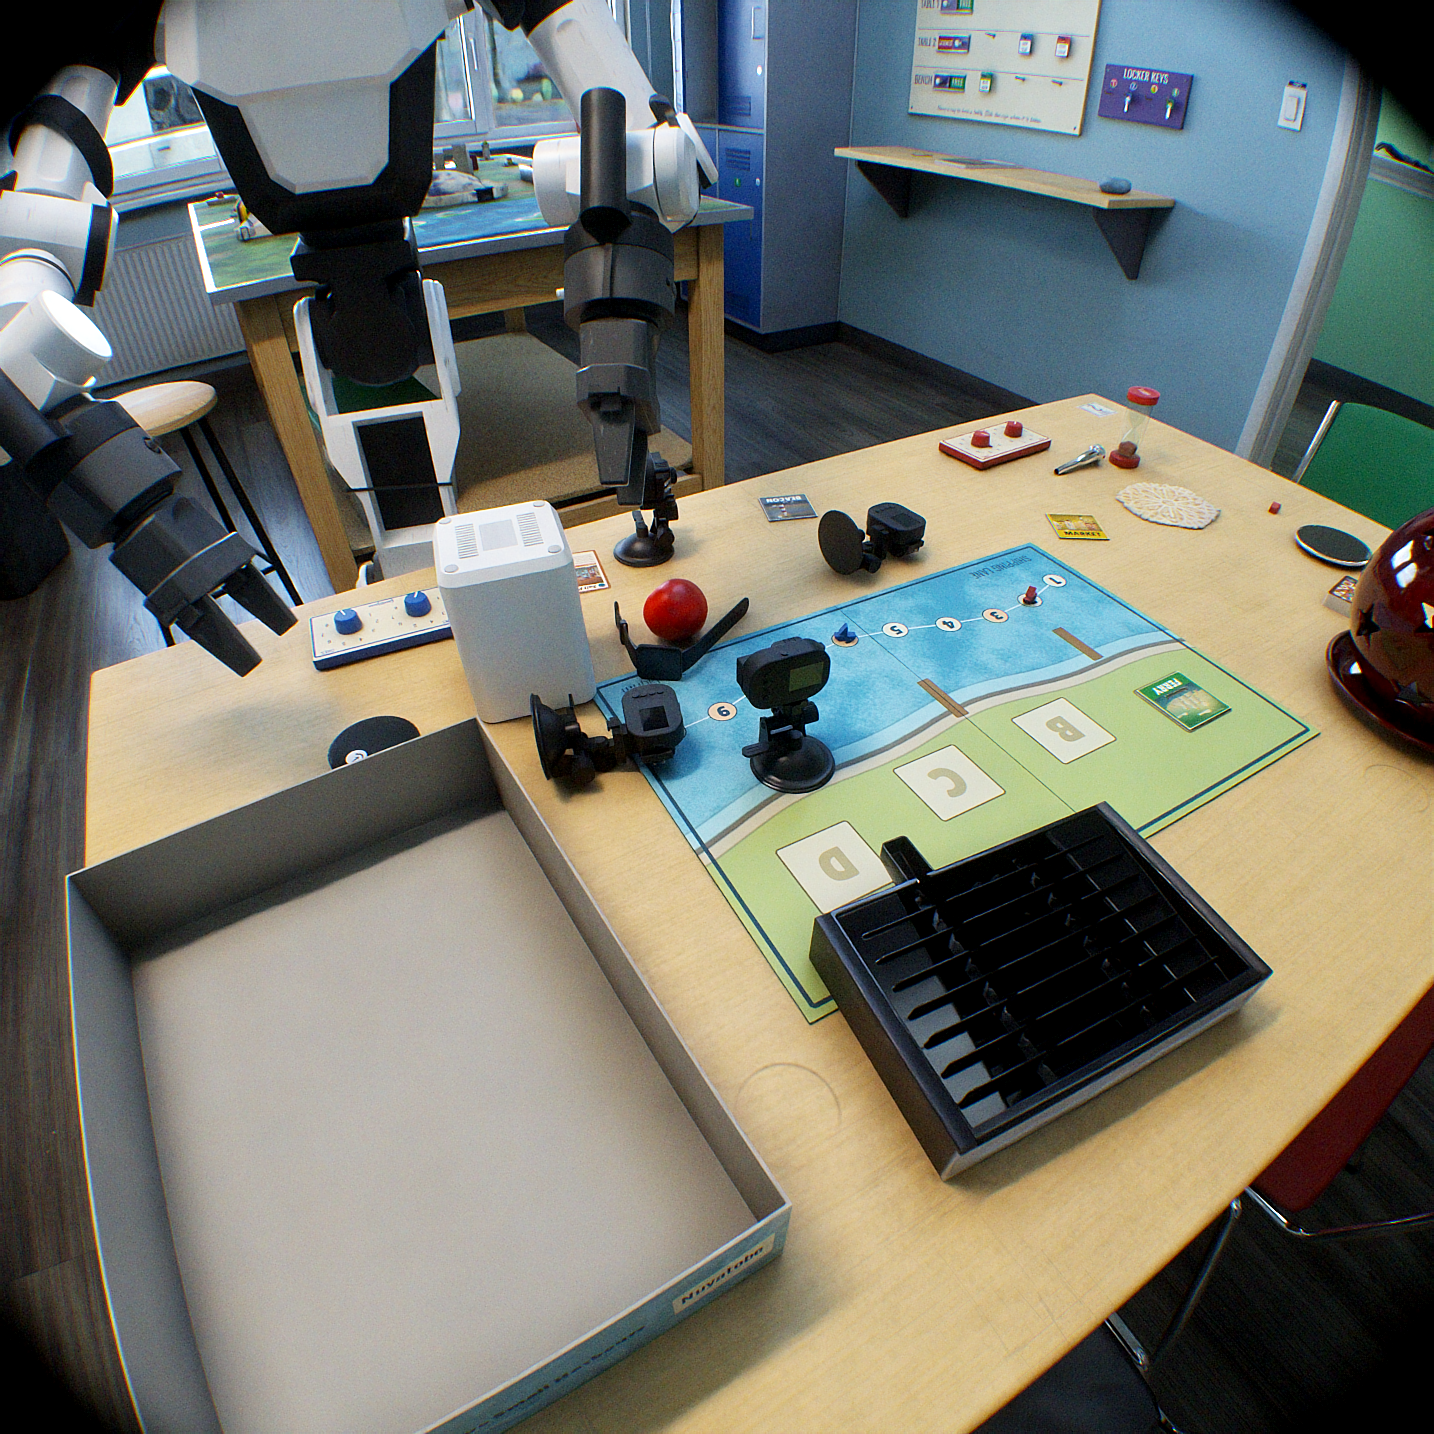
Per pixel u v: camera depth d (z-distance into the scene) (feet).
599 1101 1.522
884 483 3.477
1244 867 1.917
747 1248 1.157
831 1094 1.535
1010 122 8.618
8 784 5.595
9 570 7.345
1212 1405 2.850
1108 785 2.121
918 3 8.899
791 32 9.562
